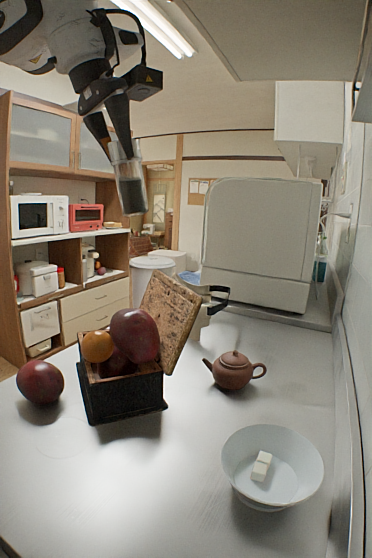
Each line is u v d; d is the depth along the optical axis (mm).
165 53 1795
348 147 881
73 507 230
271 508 225
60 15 238
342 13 293
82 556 179
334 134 1154
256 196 739
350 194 774
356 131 673
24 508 215
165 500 252
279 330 708
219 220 806
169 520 228
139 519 227
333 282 829
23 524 197
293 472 280
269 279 776
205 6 343
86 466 286
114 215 2492
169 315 426
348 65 452
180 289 420
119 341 379
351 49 389
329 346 620
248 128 3697
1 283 1573
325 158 1519
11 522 195
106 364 414
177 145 4300
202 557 189
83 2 239
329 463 294
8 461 269
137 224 8001
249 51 481
